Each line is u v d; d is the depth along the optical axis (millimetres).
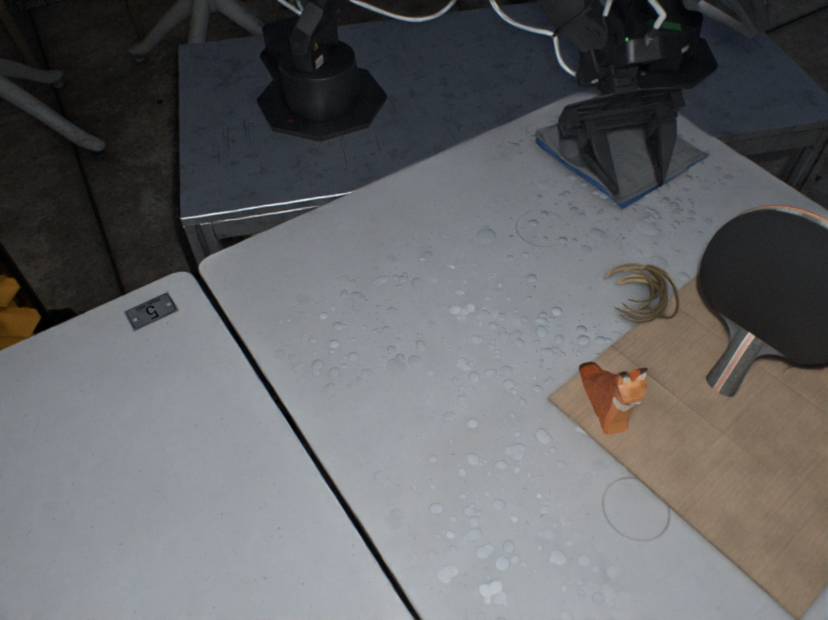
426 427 727
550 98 1171
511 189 961
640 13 1186
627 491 680
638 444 707
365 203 945
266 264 876
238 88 1198
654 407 734
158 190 2071
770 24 2640
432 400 747
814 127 1134
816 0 2752
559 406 736
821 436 711
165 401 750
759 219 595
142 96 2378
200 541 652
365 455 707
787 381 753
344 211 936
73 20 2704
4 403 750
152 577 632
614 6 1346
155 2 2788
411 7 2745
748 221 604
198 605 616
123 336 806
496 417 734
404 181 973
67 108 2337
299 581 628
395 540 651
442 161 1000
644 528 656
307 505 674
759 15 678
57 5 2780
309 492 682
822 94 1172
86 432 726
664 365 768
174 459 706
